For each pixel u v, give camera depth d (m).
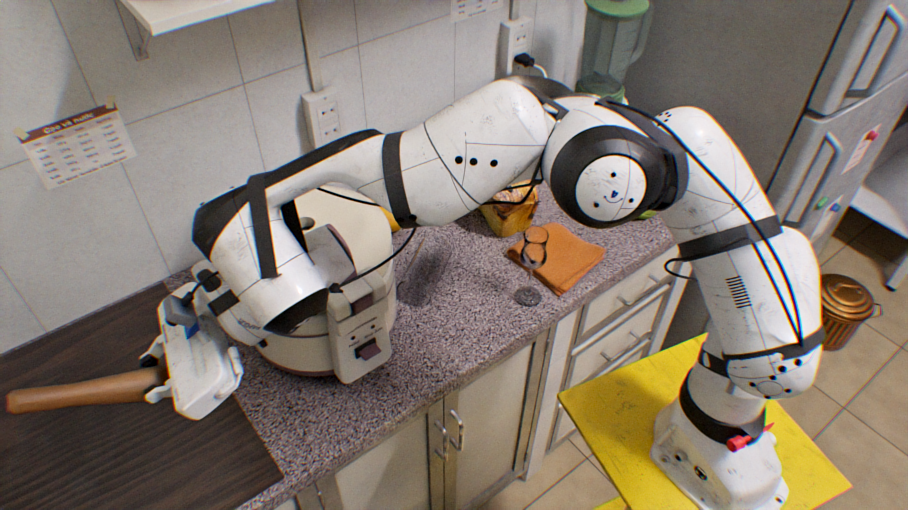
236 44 1.145
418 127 0.689
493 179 0.670
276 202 0.730
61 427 1.093
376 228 1.071
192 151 1.213
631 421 1.074
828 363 2.229
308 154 0.712
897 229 2.378
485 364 1.224
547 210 1.501
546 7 1.590
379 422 1.111
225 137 1.240
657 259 1.537
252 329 0.830
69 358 1.193
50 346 1.211
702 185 0.676
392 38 1.352
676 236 0.743
